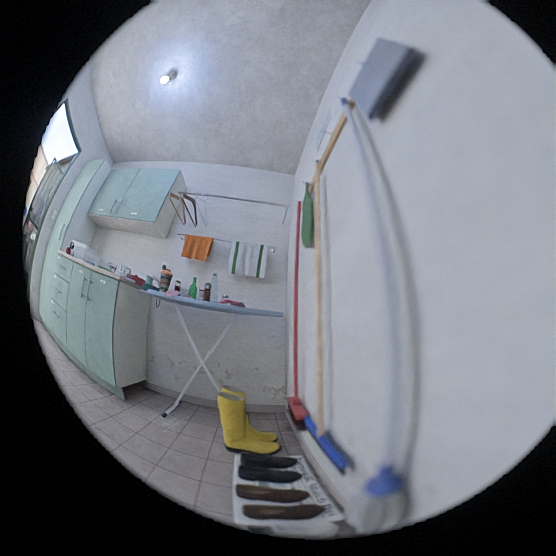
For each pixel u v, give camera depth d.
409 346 0.246
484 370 0.115
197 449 0.328
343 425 0.344
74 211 0.562
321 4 0.453
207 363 1.058
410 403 0.197
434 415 0.147
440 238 0.230
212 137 1.528
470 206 0.182
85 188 0.675
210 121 1.351
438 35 0.142
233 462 0.330
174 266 1.279
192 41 0.530
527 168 0.095
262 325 1.348
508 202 0.127
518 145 0.099
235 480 0.203
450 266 0.207
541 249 0.085
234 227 1.625
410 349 0.242
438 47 0.162
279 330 1.374
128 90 0.607
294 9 0.490
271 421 0.866
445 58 0.160
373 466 0.177
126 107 0.768
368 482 0.105
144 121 1.054
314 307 0.745
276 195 1.933
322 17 0.573
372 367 0.319
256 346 1.258
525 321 0.089
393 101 0.346
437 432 0.123
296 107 1.357
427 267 0.247
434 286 0.228
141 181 1.160
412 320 0.255
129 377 0.529
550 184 0.068
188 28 0.381
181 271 1.288
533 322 0.079
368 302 0.386
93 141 0.706
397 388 0.187
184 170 1.688
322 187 0.871
